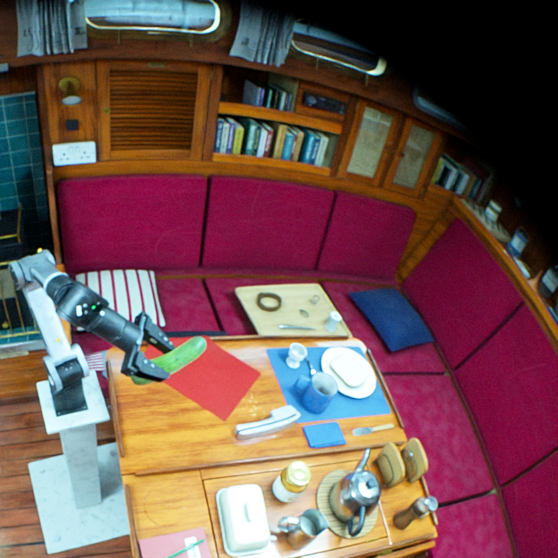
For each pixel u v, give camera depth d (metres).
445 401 1.554
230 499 1.015
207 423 1.166
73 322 0.791
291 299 1.675
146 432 1.155
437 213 1.504
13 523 1.833
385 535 1.027
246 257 1.773
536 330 1.090
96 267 1.775
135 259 1.755
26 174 1.472
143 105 1.164
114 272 1.694
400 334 1.591
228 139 1.332
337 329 1.614
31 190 1.549
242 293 1.678
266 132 1.280
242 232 1.652
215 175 1.455
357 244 1.679
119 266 1.784
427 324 1.739
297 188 1.458
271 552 1.020
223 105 1.155
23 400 2.053
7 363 1.806
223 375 1.230
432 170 1.265
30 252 1.858
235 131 1.292
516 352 1.220
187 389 1.210
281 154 1.383
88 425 1.289
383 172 1.356
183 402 1.193
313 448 1.134
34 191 1.556
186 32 0.786
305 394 1.154
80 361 1.105
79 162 1.356
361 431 1.153
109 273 1.687
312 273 1.854
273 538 1.034
